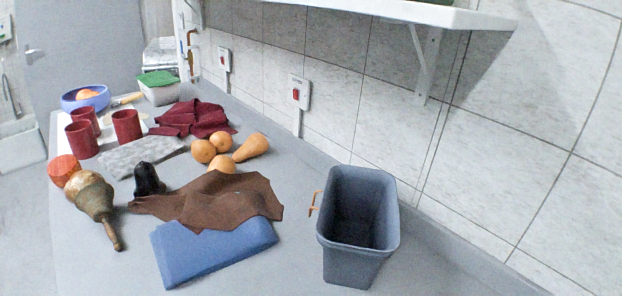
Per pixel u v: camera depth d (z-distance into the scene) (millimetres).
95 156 775
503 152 439
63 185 633
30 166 2063
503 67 402
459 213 533
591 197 352
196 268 481
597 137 329
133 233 551
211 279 483
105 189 565
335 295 477
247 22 885
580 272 383
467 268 525
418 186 588
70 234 523
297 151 847
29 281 1204
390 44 537
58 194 619
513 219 455
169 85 1100
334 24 625
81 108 849
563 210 388
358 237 593
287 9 725
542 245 426
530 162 411
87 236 526
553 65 349
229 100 1099
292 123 863
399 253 566
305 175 778
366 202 598
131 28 1953
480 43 416
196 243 523
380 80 581
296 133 832
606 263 348
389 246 420
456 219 541
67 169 628
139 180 608
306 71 744
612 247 338
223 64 1047
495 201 472
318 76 716
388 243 430
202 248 514
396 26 515
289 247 562
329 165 753
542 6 335
